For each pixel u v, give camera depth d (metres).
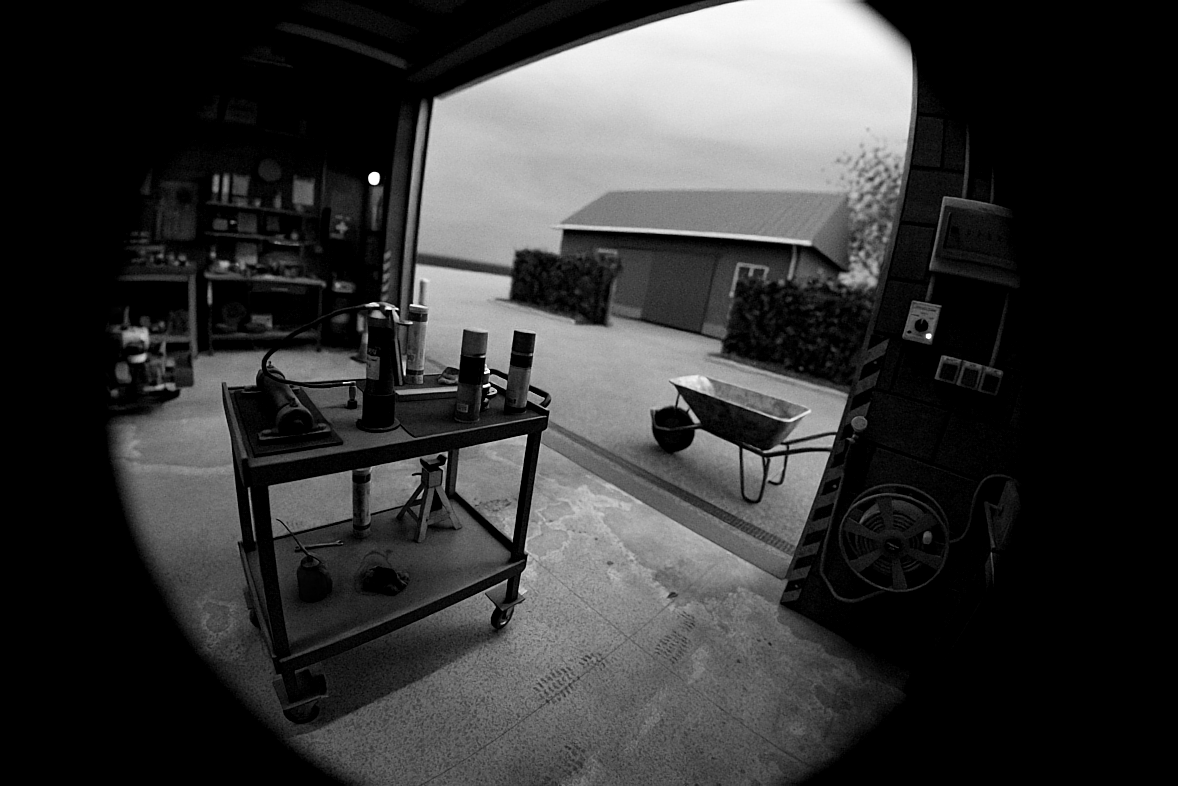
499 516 2.038
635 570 1.798
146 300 3.500
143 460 1.810
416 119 4.195
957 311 1.219
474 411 1.060
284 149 4.055
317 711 0.916
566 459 2.797
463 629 1.347
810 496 2.798
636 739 1.050
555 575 1.691
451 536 1.374
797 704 1.193
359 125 4.517
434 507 1.411
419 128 4.264
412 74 3.832
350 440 0.865
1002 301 1.117
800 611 1.628
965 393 1.215
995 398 1.147
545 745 1.002
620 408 4.154
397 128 4.090
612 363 6.418
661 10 2.246
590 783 0.911
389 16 3.369
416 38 3.771
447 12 3.271
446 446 0.975
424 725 0.996
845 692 1.236
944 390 1.261
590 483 2.521
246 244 4.068
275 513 1.722
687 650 1.394
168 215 3.431
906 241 1.312
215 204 3.579
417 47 3.753
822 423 4.838
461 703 1.083
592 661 1.302
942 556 1.227
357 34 2.940
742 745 1.046
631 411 4.114
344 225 4.627
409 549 1.272
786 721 1.128
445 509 1.395
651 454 3.123
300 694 0.875
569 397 4.246
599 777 0.930
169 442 2.048
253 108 3.519
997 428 1.144
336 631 0.923
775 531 2.284
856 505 1.333
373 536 1.297
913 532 1.210
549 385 4.578
